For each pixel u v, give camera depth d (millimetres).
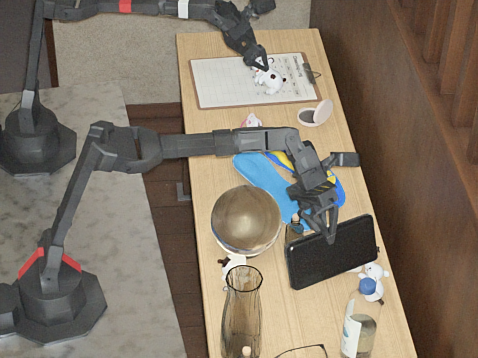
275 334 1915
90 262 2066
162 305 1982
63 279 1916
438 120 1807
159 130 3283
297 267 1820
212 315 1947
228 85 2525
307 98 2493
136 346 1900
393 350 1892
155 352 1891
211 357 1868
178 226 2939
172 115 3333
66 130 2385
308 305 1974
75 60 3151
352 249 1862
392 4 2112
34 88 2211
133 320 1950
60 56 3134
